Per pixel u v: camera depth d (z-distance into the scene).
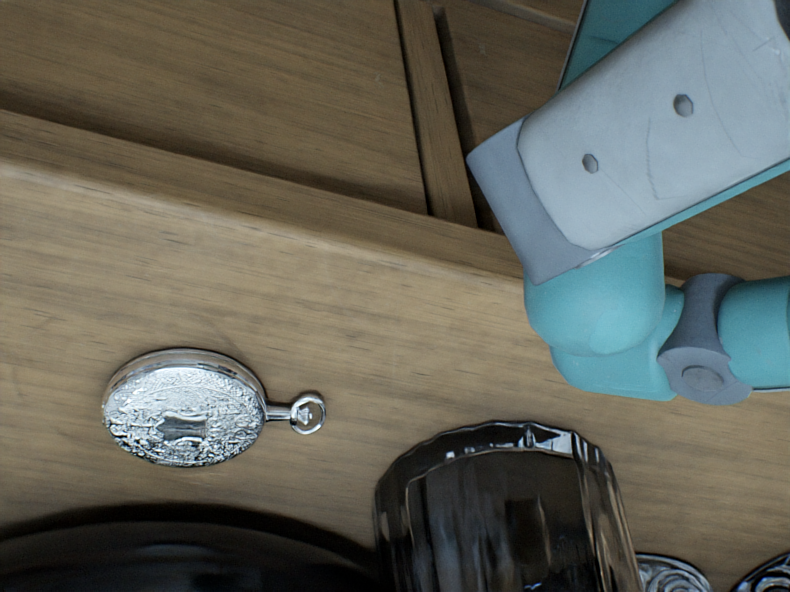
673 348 0.175
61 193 0.257
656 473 0.361
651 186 0.104
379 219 0.290
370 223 0.287
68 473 0.333
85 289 0.280
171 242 0.271
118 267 0.275
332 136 0.331
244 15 0.361
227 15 0.357
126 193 0.261
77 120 0.290
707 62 0.091
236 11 0.361
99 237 0.268
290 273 0.282
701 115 0.094
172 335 0.294
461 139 0.375
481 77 0.394
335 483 0.349
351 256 0.280
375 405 0.323
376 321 0.297
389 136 0.343
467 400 0.325
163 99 0.311
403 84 0.369
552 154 0.113
